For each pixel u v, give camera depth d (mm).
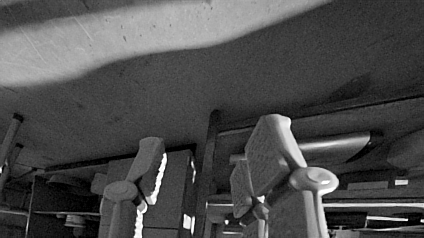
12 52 344
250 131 422
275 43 292
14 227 1328
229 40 293
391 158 420
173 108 458
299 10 249
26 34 309
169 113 478
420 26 255
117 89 412
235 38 289
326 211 418
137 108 469
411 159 387
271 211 56
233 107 438
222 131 445
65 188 1071
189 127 531
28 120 563
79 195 1231
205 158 451
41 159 882
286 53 305
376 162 517
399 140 403
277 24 266
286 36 281
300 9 248
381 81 341
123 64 350
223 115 469
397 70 318
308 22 261
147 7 259
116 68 359
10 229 1289
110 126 559
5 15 284
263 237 63
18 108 508
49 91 435
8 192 1286
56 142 693
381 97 319
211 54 317
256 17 260
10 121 576
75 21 284
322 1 238
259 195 61
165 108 460
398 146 409
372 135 368
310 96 388
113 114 501
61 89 426
